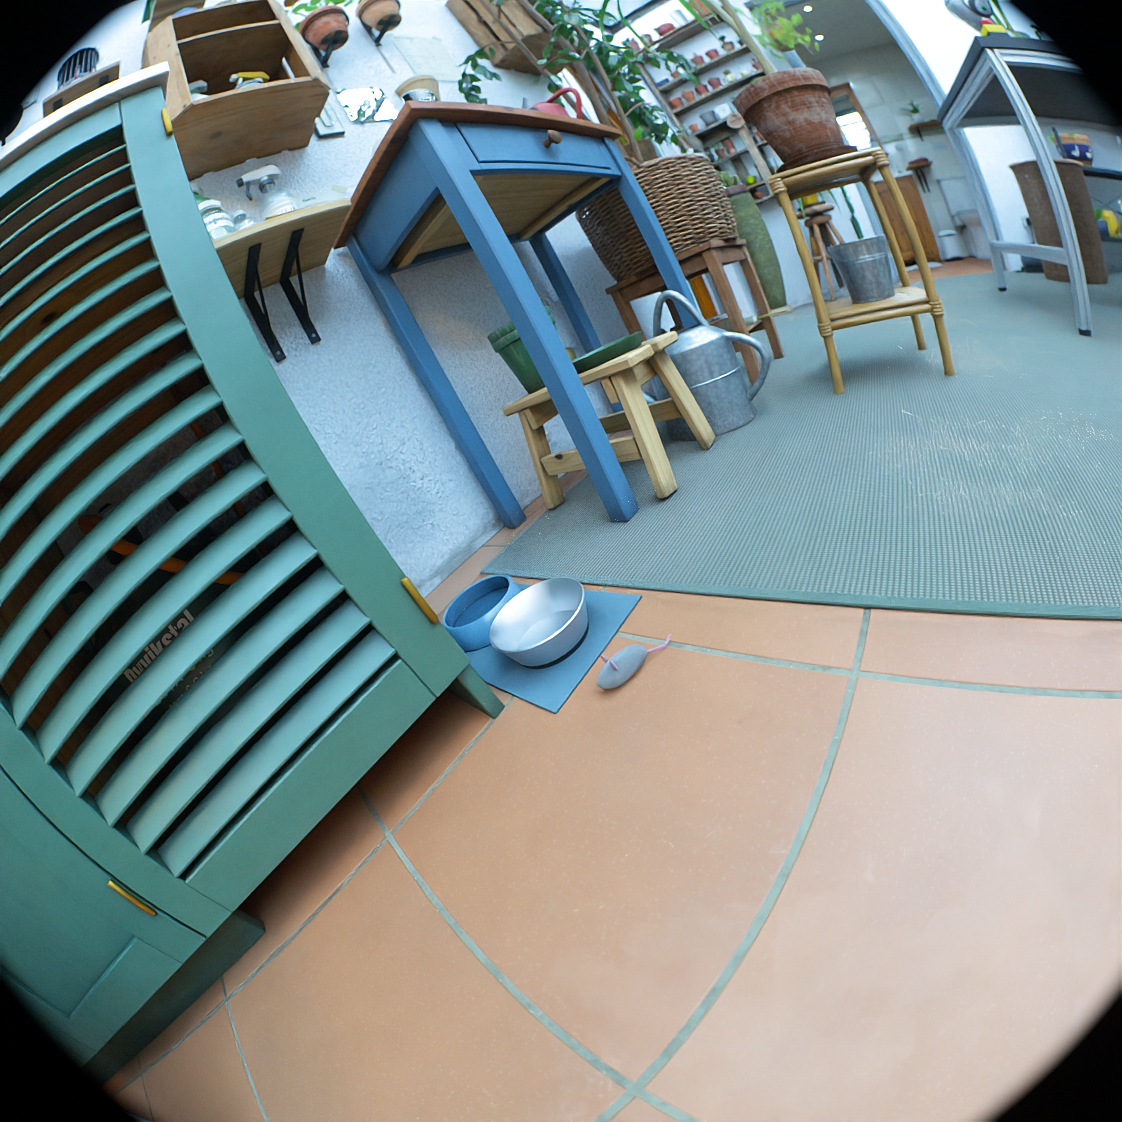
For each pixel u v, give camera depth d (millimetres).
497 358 940
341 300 668
